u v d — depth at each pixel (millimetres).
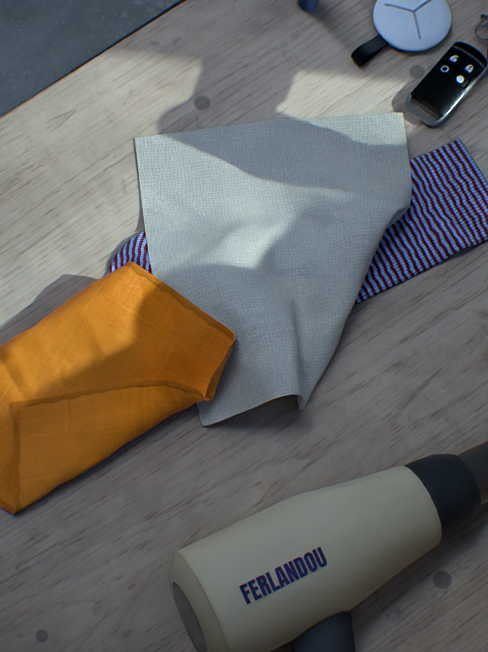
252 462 892
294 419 903
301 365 904
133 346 904
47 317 901
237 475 889
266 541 793
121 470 890
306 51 1004
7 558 869
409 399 908
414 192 955
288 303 912
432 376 914
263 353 878
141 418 884
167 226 945
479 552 872
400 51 1004
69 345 901
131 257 932
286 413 904
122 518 879
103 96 990
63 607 858
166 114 985
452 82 981
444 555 871
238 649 780
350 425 902
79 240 949
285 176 962
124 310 901
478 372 915
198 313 896
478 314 930
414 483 831
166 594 861
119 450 895
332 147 973
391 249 942
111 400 889
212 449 895
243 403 882
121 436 882
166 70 998
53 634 852
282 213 952
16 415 898
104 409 888
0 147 974
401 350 921
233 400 888
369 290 932
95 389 895
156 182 964
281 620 785
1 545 872
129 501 883
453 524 840
